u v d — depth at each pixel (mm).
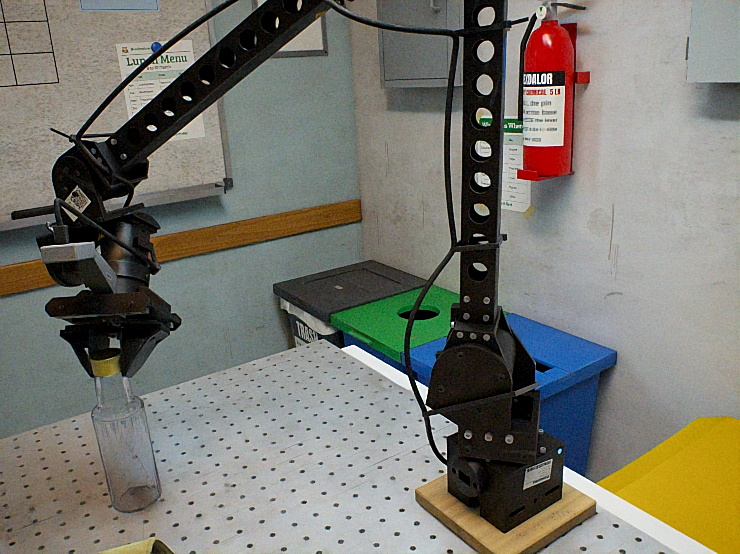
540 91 1340
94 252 596
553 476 613
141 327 648
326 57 2058
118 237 666
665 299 1328
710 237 1215
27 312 1717
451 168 1810
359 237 2297
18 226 1579
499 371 555
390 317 1742
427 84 1688
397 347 1561
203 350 2046
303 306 1896
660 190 1282
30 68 1579
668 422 1386
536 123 1366
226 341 2086
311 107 2068
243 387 938
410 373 570
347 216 2227
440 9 1583
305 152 2094
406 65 1745
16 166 1612
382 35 1806
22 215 1590
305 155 2096
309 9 532
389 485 695
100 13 1641
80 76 1649
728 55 1036
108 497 700
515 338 623
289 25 541
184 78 587
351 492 687
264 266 2104
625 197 1355
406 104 1917
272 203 2068
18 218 1585
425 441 774
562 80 1327
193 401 905
